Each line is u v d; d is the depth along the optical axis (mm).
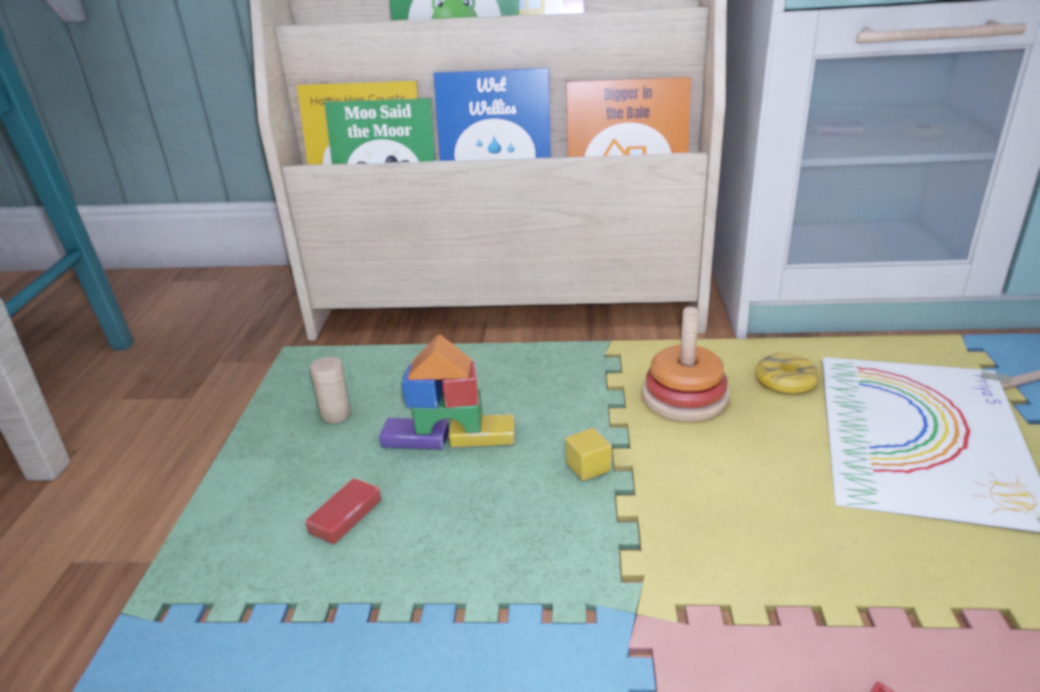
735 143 1148
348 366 1135
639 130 1100
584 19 1054
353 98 1105
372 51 1088
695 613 731
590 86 1083
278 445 983
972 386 1007
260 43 1041
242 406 1078
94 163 1407
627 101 1087
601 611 738
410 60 1092
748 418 983
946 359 1076
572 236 1125
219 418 1057
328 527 824
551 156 1152
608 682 674
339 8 1141
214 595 779
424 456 949
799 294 1118
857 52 948
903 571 763
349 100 1106
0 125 1380
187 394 1111
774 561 781
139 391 1124
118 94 1341
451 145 1121
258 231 1443
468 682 681
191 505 895
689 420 978
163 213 1437
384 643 720
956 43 939
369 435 991
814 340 1134
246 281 1422
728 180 1203
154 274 1467
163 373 1163
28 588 814
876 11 924
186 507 892
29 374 913
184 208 1432
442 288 1179
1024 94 965
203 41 1289
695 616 729
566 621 731
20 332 1295
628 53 1073
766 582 759
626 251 1133
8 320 880
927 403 984
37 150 1036
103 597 798
